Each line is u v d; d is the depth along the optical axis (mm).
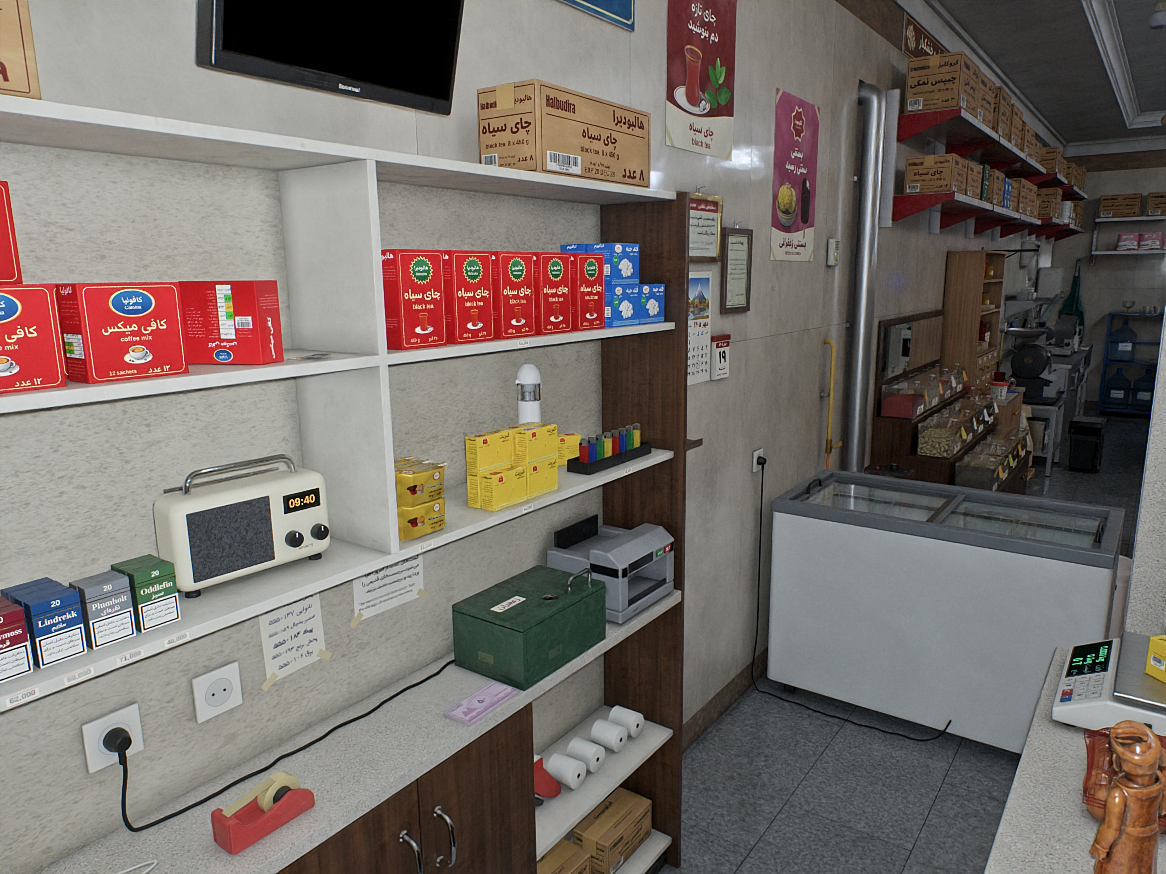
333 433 1450
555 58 2002
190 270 1309
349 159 1279
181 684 1374
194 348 1224
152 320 1069
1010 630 2838
